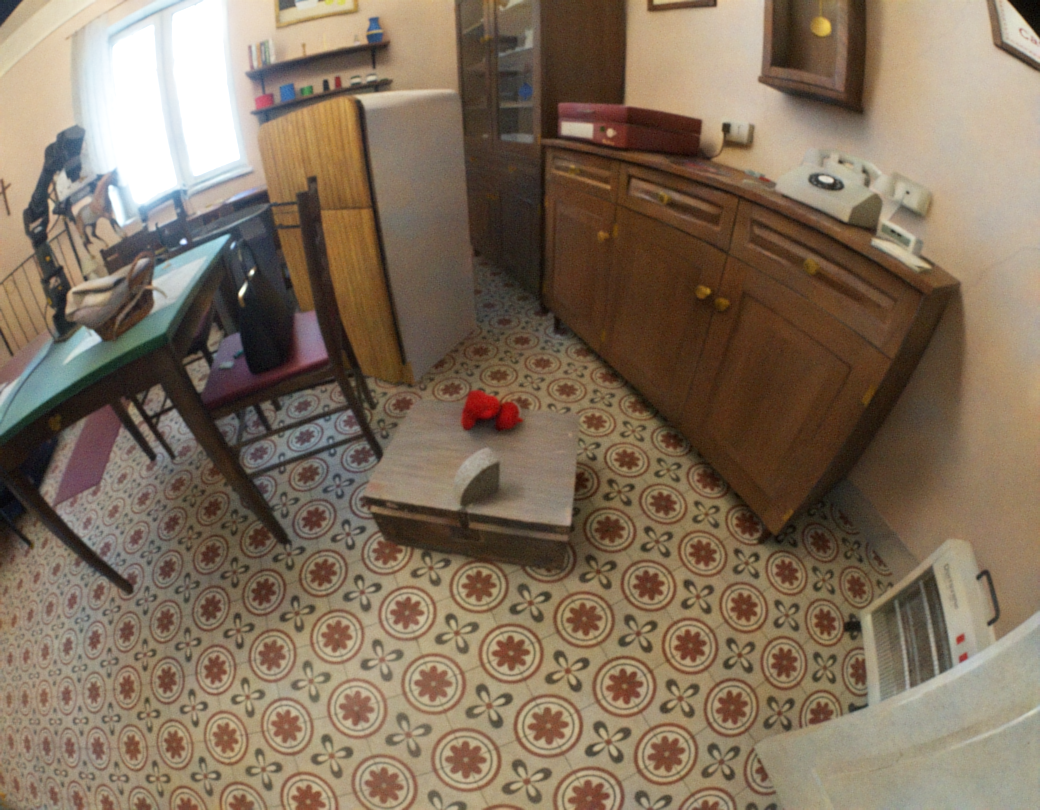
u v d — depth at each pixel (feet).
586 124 3.512
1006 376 1.507
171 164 5.600
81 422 5.128
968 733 0.591
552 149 4.120
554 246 5.045
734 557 3.414
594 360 5.586
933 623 1.833
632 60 3.754
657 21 2.992
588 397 5.024
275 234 7.641
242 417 3.743
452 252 4.962
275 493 4.020
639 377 4.366
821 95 1.829
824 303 2.053
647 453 4.357
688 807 1.951
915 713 0.917
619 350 4.590
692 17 2.573
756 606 3.049
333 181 3.333
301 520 3.784
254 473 3.465
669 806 1.982
